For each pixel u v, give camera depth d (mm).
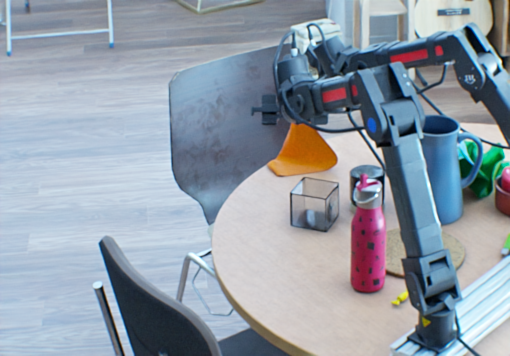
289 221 2304
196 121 2846
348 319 1976
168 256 3643
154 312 1921
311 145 2504
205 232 3776
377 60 2231
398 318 1972
